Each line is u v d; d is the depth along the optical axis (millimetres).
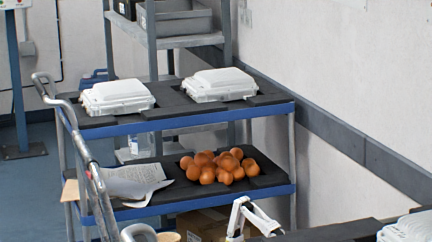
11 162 5676
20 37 6327
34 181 5315
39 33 6363
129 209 3424
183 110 3382
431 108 2619
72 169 3815
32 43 6314
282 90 3719
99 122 3275
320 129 3388
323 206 3511
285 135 3814
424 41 2606
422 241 2053
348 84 3150
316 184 3552
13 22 5594
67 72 6503
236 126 4450
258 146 4169
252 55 4086
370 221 2288
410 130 2760
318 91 3415
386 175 2908
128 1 4669
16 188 5209
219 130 4739
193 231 3759
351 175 3223
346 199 3291
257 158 3853
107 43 5132
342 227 2260
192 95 3580
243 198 2832
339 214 3370
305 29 3456
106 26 5104
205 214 3849
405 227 2129
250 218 2792
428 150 2667
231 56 4224
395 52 2788
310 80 3476
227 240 2889
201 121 3383
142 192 3577
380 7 2843
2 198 5058
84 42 6484
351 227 2257
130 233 2045
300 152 3674
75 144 2866
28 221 4713
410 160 2784
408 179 2766
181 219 3819
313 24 3376
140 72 6444
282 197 3946
